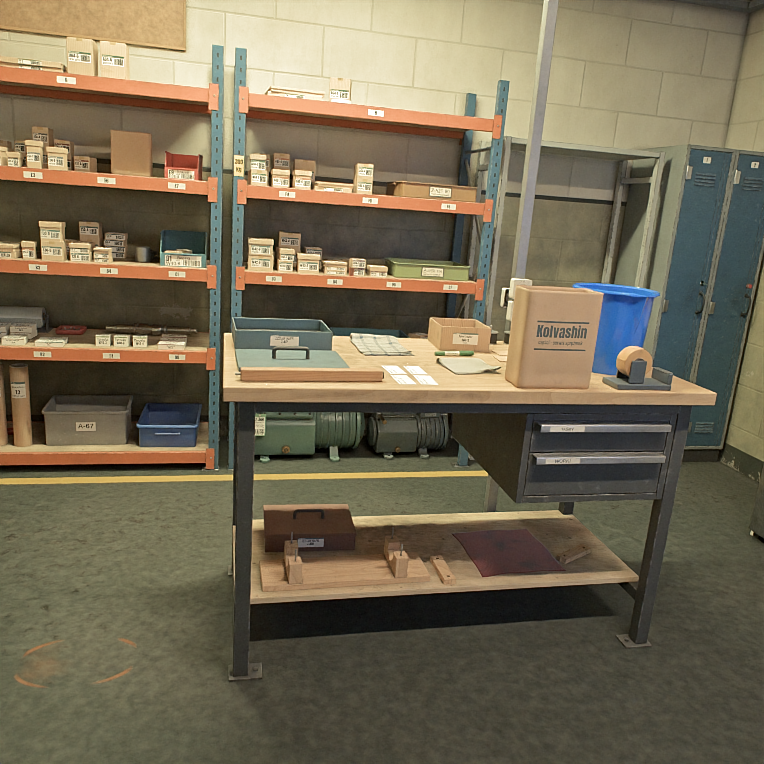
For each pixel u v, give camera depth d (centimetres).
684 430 212.3
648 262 391.8
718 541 312.5
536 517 276.3
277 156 348.5
